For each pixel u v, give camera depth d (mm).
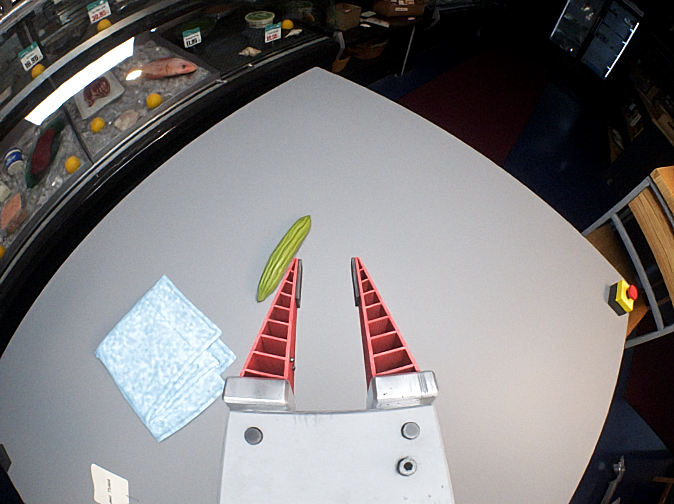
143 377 391
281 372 125
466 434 425
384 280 544
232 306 496
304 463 74
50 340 404
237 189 607
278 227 574
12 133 684
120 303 469
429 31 2128
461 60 2479
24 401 322
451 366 481
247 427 82
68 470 288
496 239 611
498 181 695
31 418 310
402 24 1483
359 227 590
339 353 478
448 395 457
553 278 581
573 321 536
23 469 235
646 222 577
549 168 1839
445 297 539
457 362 485
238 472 70
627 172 1708
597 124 2491
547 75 2835
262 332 128
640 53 2079
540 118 2180
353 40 1270
